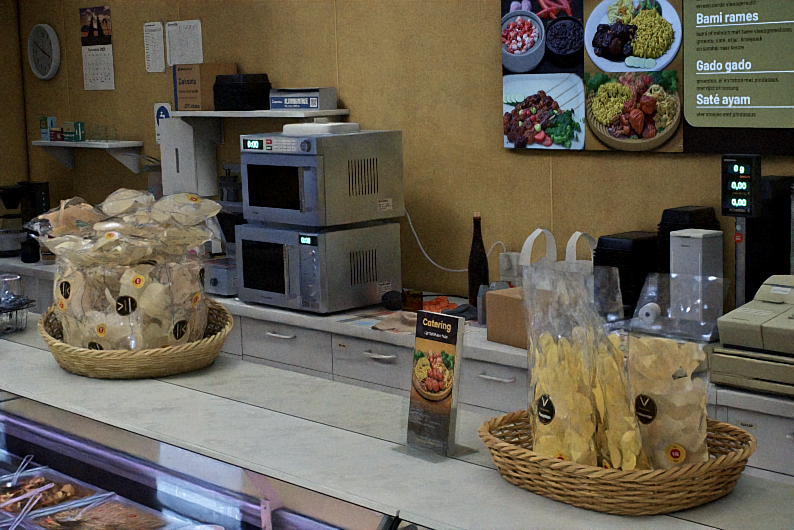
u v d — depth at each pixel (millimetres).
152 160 6834
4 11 7618
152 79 6748
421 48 5322
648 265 4433
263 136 5097
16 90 7705
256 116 5757
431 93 5310
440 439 2103
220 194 6367
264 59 6064
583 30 4691
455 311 4854
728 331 3687
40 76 7497
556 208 4907
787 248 4111
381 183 5098
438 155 5322
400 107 5450
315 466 2075
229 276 5430
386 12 5445
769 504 1832
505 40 4961
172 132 6444
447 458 2095
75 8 7212
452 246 5324
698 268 4100
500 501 1881
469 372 4420
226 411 2431
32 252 6674
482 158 5149
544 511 1833
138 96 6859
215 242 6361
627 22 4550
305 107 5665
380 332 4683
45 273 6408
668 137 4483
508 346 4344
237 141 6285
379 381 4757
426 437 2129
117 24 6925
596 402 1857
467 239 5259
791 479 3576
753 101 4225
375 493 1934
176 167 6456
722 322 3693
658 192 4567
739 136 4284
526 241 4795
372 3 5499
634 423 1813
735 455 1834
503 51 4975
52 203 7643
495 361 4292
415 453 2117
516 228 5063
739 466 1867
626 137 4609
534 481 1893
